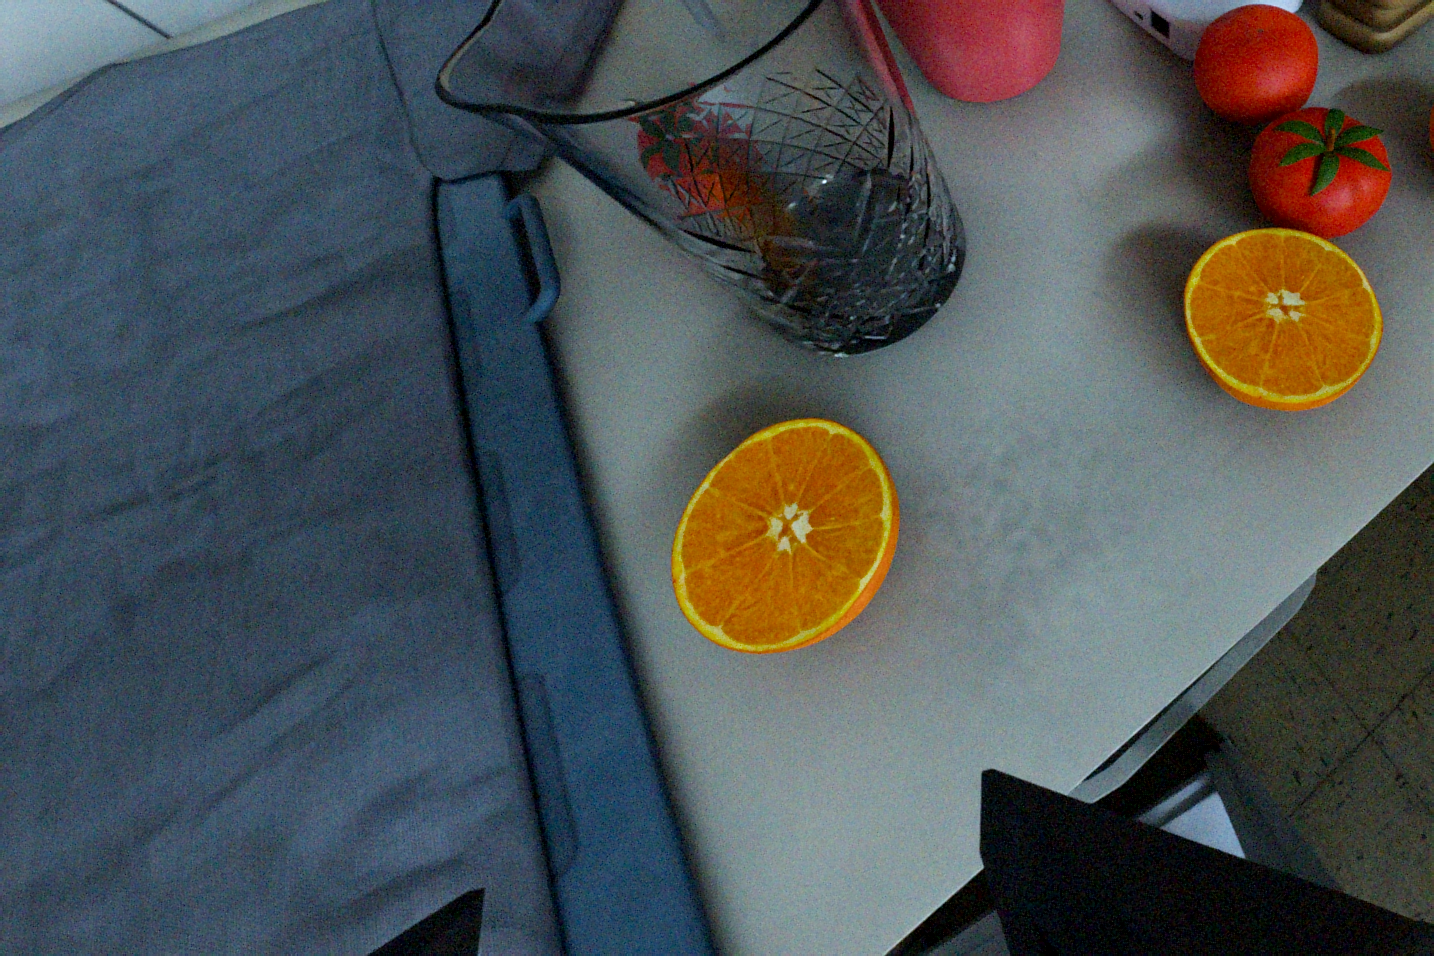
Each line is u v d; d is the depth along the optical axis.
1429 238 0.287
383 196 0.326
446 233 0.315
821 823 0.195
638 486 0.253
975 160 0.328
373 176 0.333
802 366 0.276
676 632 0.225
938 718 0.207
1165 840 0.068
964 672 0.214
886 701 0.211
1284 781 0.865
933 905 0.183
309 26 0.409
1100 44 0.366
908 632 0.221
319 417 0.262
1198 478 0.241
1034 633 0.218
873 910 0.184
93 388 0.276
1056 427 0.255
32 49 0.408
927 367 0.272
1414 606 0.962
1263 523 0.232
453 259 0.306
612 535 0.244
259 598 0.226
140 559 0.236
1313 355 0.230
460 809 0.191
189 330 0.289
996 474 0.247
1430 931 0.050
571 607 0.222
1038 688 0.210
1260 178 0.272
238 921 0.179
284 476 0.249
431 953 0.059
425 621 0.219
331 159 0.341
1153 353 0.268
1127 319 0.277
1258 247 0.255
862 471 0.220
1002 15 0.291
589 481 0.255
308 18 0.414
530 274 0.310
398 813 0.191
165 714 0.208
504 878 0.182
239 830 0.190
